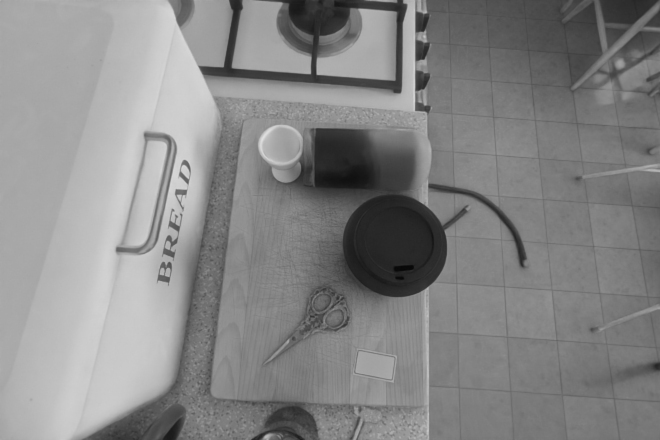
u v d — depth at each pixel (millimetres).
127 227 265
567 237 1398
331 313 389
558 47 1643
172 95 320
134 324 286
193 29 523
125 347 276
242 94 496
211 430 375
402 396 368
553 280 1350
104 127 264
